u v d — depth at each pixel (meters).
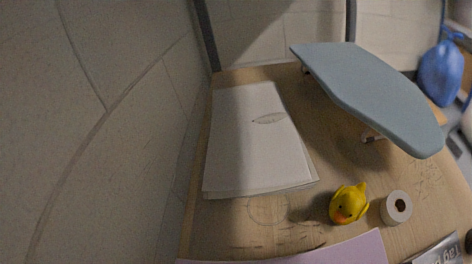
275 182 0.274
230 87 0.568
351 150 0.294
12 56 0.067
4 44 0.055
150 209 0.259
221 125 0.424
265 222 0.234
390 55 0.671
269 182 0.277
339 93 0.302
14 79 0.072
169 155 0.373
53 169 0.109
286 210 0.242
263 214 0.246
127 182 0.222
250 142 0.361
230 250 0.207
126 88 0.255
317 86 0.501
